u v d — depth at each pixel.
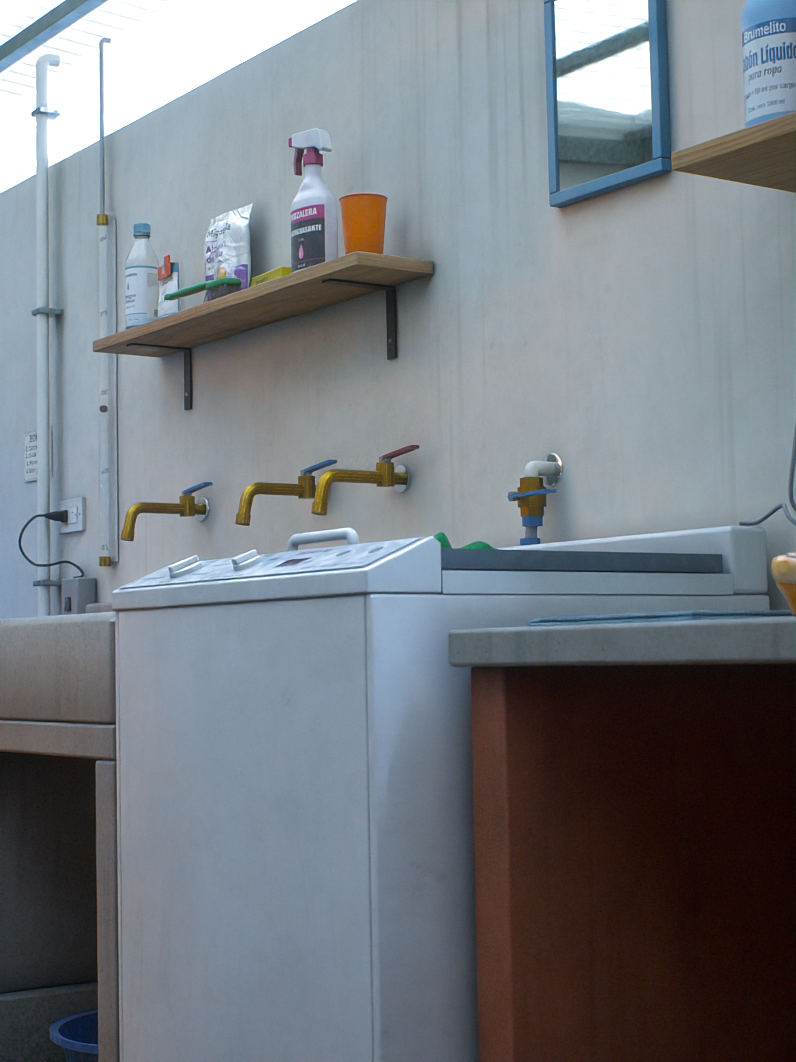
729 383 2.432
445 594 2.038
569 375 2.698
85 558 4.010
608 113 2.617
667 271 2.534
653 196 2.560
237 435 3.484
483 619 2.063
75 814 3.101
